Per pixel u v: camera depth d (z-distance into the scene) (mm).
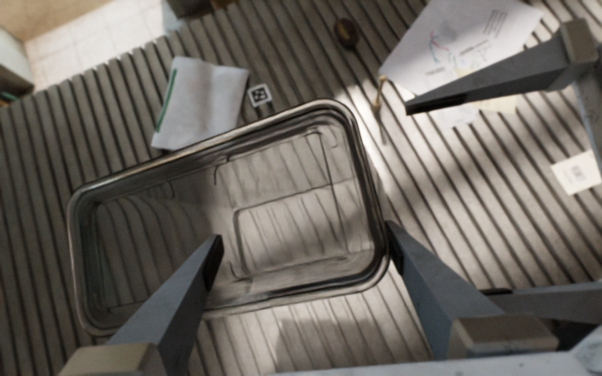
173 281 131
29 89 1765
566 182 583
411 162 621
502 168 601
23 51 1806
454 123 630
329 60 699
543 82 176
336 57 689
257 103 682
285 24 721
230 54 731
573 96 620
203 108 678
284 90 683
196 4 1739
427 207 610
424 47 674
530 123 616
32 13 1890
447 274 120
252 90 690
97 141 698
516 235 572
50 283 647
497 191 593
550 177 589
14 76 1676
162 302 119
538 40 659
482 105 632
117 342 101
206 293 146
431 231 587
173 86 686
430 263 128
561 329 500
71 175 685
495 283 557
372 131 643
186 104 672
